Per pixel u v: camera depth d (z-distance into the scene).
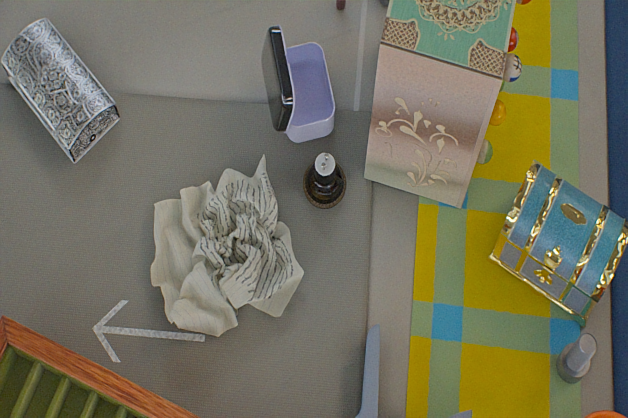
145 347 0.963
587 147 1.039
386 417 0.939
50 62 1.032
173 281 0.985
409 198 1.020
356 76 1.073
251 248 0.973
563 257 0.913
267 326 0.969
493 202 1.017
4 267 0.994
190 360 0.958
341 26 1.096
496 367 0.954
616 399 0.940
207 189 0.998
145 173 1.030
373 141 0.956
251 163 1.033
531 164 0.935
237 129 1.048
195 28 1.097
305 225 1.007
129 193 1.022
